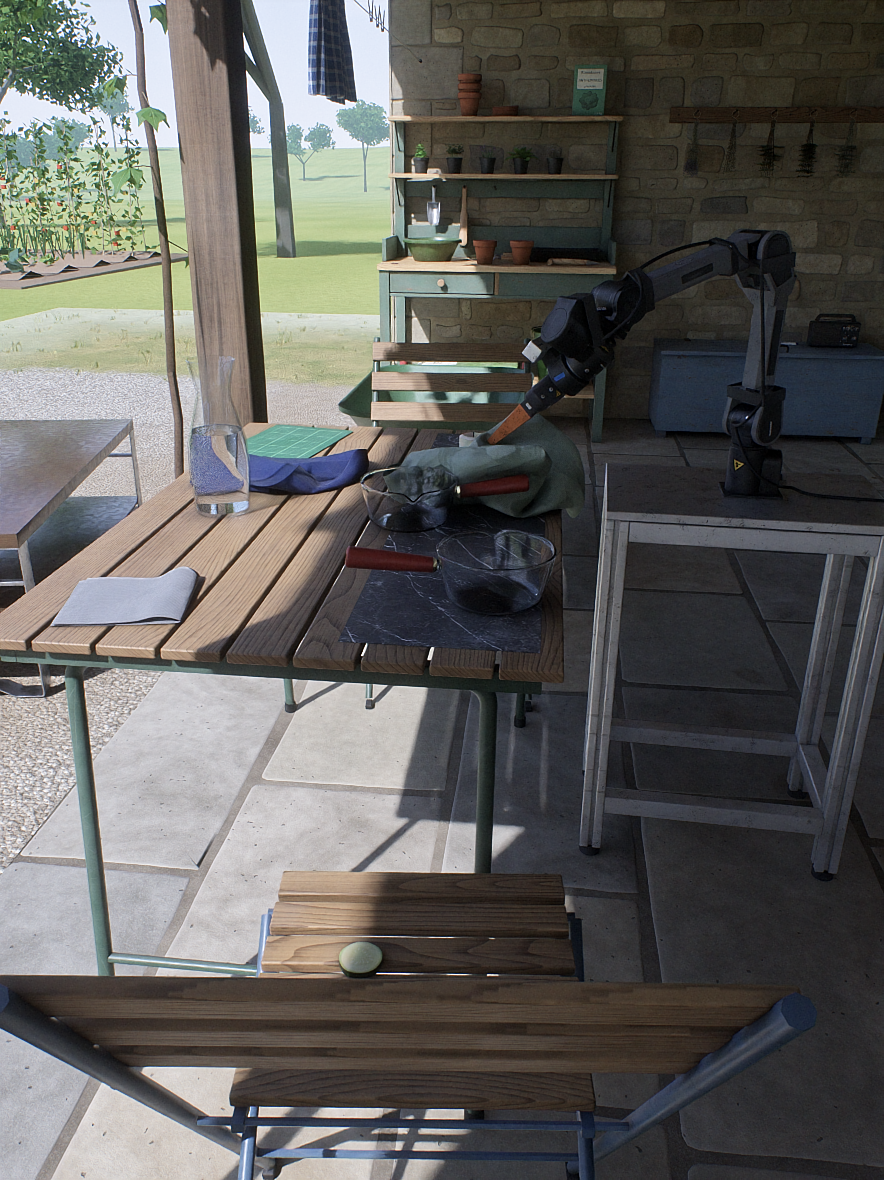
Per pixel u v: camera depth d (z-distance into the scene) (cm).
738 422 162.6
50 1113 133.9
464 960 99.3
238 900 173.8
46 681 242.3
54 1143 129.9
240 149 219.6
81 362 693.6
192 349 753.5
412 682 107.8
